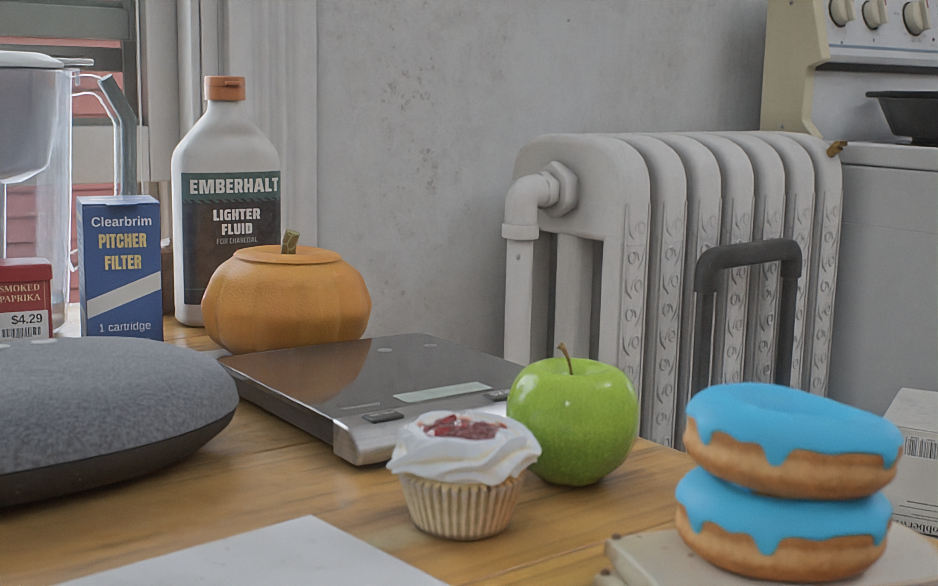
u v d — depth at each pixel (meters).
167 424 0.663
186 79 1.334
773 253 1.501
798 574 0.492
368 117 1.472
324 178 1.446
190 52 1.319
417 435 0.607
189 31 1.316
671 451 0.760
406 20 1.484
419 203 1.542
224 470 0.704
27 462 0.605
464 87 1.558
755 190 1.569
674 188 1.448
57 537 0.597
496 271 1.643
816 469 0.485
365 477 0.697
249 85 1.344
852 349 1.719
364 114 1.468
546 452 0.665
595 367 0.698
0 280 0.909
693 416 0.520
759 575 0.498
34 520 0.619
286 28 1.365
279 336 0.928
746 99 1.918
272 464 0.717
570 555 0.589
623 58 1.730
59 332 1.066
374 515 0.637
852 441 0.486
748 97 1.920
